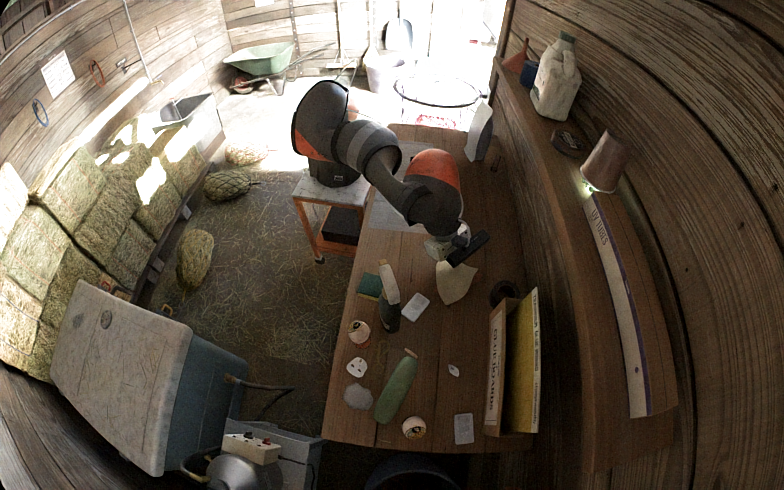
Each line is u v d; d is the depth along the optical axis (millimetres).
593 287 326
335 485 1114
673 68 232
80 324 714
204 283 1739
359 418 635
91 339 697
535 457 553
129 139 1603
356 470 1172
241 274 1797
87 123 1254
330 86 667
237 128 2851
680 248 271
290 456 866
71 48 687
